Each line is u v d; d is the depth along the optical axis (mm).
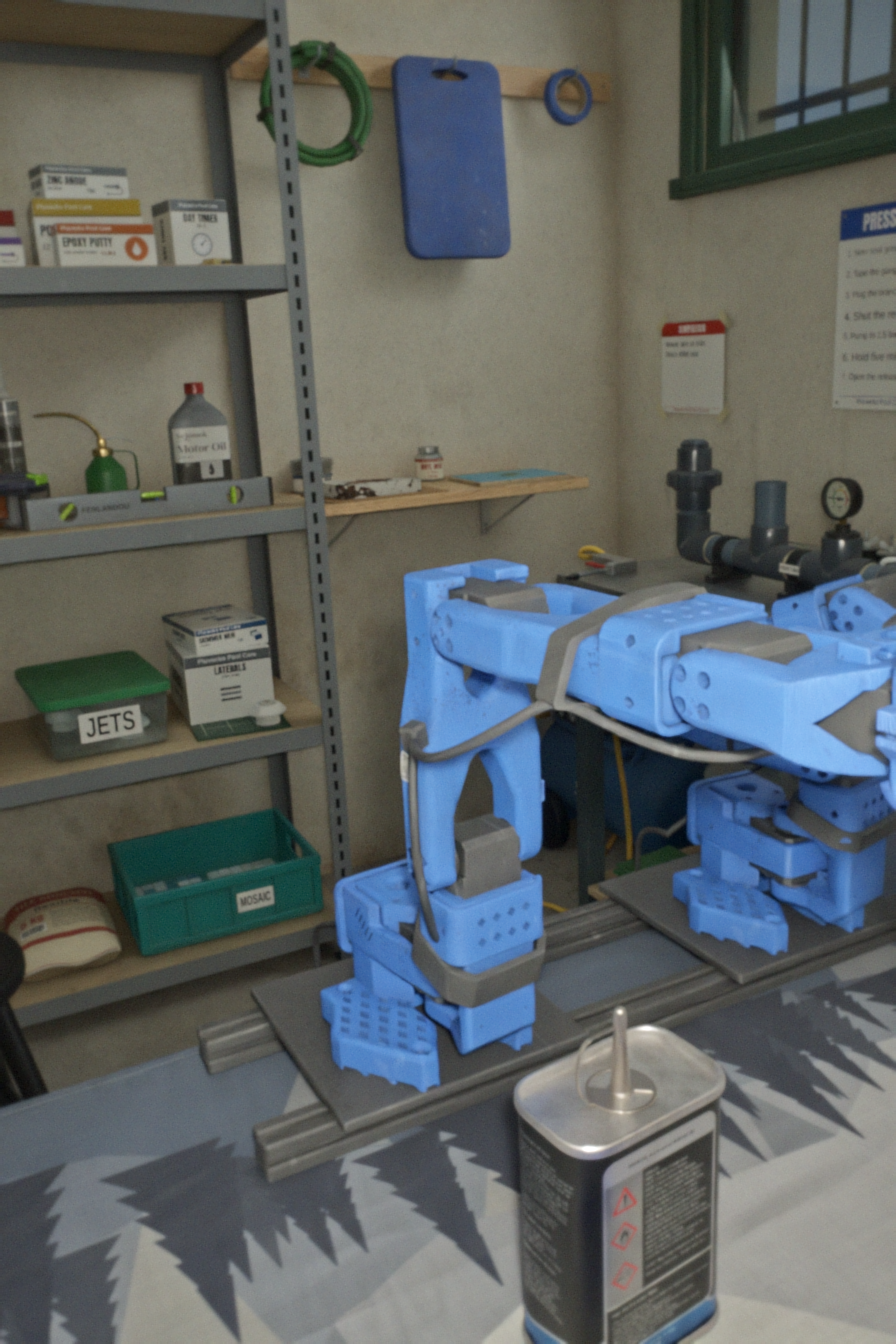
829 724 320
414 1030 558
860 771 310
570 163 2630
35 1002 2069
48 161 2140
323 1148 531
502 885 516
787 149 2210
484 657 428
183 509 2048
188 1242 489
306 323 2013
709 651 340
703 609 378
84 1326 449
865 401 2123
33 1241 494
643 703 362
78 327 2228
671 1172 401
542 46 2536
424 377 2583
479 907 501
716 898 677
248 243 2340
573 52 2573
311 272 2413
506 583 476
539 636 403
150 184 2230
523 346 2680
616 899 724
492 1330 438
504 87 2493
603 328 2768
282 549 2520
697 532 2029
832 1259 464
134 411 2311
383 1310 449
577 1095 409
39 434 2239
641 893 723
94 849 2477
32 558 1894
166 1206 510
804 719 309
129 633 2407
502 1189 511
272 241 2361
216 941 2255
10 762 2069
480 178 2430
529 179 2593
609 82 2605
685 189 2433
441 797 487
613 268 2744
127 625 2401
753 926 647
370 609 2650
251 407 2397
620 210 2698
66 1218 506
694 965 686
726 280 2414
